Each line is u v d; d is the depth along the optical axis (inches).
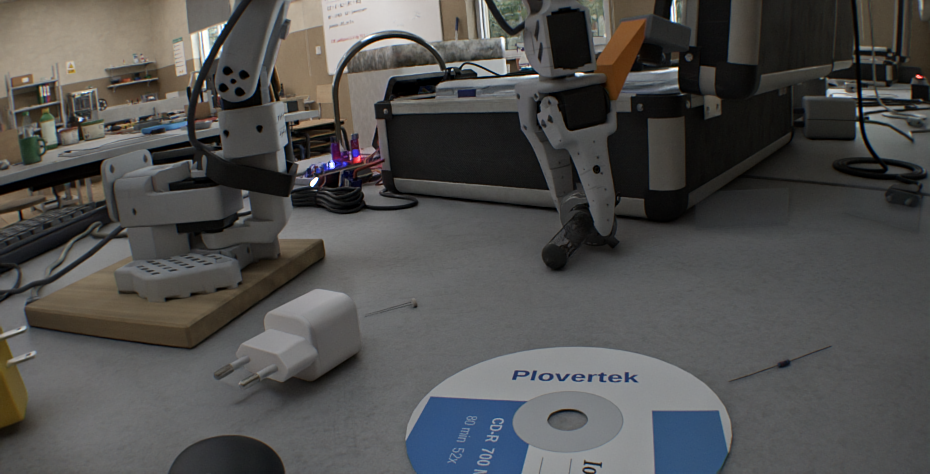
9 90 310.00
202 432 9.08
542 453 7.95
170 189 14.54
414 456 8.15
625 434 8.14
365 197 25.73
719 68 15.40
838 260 13.56
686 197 17.91
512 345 11.31
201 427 9.23
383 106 24.45
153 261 14.68
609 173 14.84
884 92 64.87
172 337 12.21
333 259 17.57
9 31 310.94
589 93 14.62
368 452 8.41
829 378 8.73
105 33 362.91
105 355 12.09
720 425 8.00
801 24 19.63
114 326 12.72
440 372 10.56
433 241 18.44
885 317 10.34
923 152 26.20
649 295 12.92
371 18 237.59
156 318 12.49
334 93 83.60
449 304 13.54
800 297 11.84
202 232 15.67
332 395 10.05
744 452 7.41
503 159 21.25
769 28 15.95
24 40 320.26
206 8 326.10
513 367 10.38
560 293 13.55
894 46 71.88
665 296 12.77
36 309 13.64
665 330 11.22
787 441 7.44
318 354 10.34
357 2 240.66
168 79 383.99
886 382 8.25
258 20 12.78
